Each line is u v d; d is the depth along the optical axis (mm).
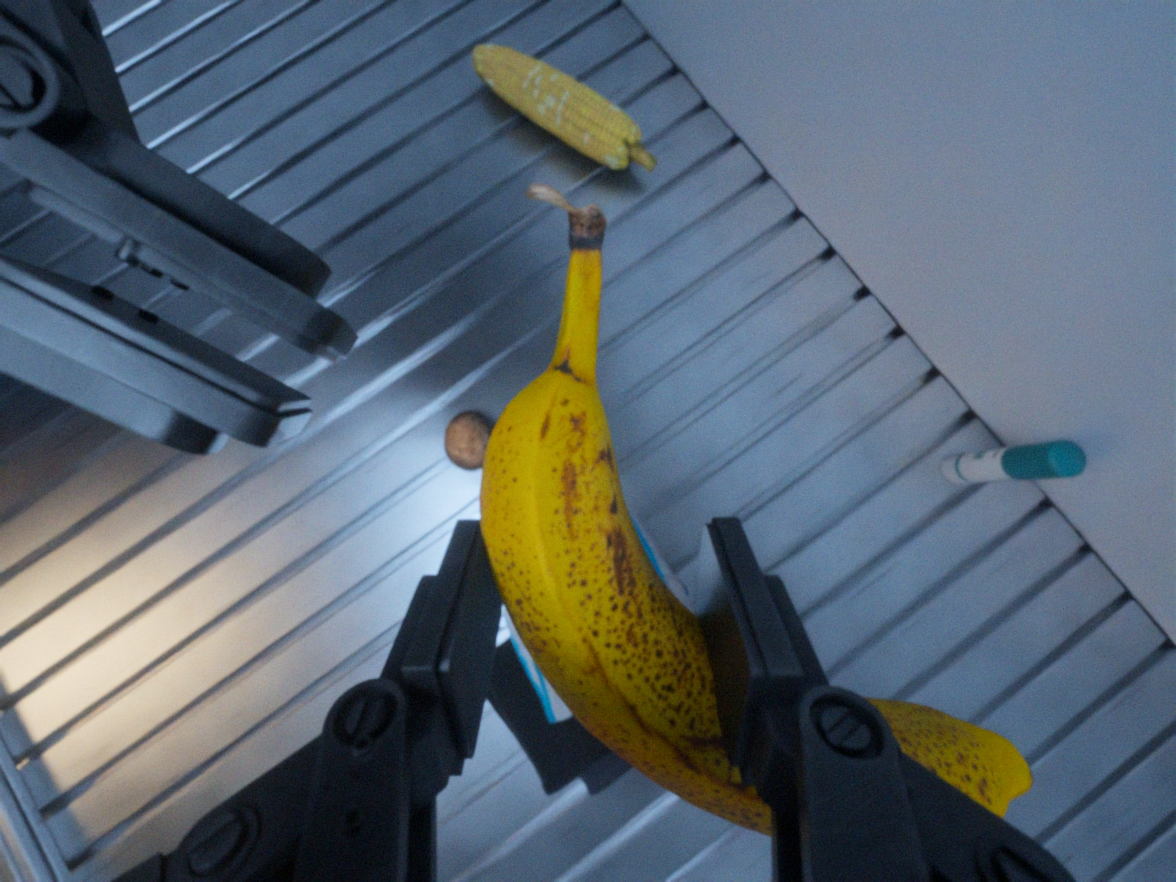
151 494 425
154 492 425
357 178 462
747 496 414
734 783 97
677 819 381
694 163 459
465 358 436
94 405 69
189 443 74
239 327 444
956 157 311
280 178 464
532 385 108
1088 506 382
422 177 461
